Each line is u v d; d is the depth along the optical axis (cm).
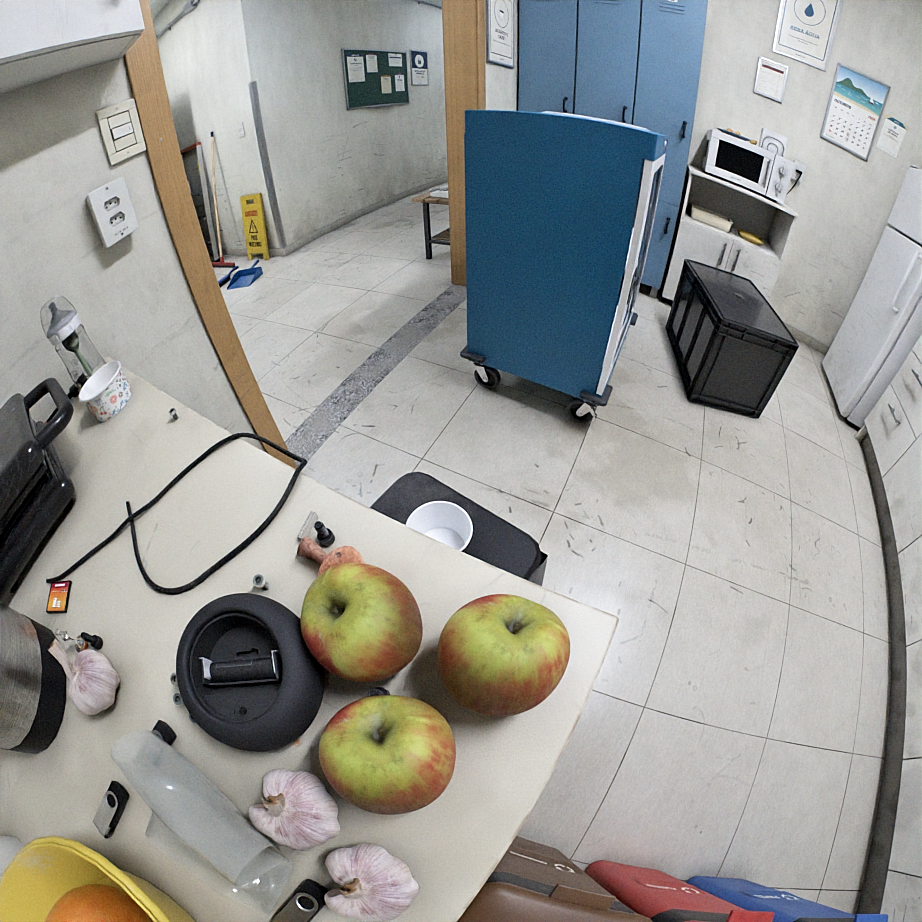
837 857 32.8
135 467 34.6
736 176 123.4
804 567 97.6
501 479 125.2
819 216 126.9
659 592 99.4
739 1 59.9
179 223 54.8
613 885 39.2
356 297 202.3
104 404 38.3
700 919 19.9
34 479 24.9
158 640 23.2
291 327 187.0
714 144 117.3
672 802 61.2
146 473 34.0
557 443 133.9
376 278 216.6
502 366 135.1
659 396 149.0
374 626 19.3
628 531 112.2
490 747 20.1
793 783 54.3
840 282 144.2
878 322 105.3
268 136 183.5
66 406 29.3
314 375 160.2
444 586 27.3
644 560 106.0
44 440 26.3
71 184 29.8
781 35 62.4
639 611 96.5
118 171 36.7
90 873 7.9
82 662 17.5
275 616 21.5
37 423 35.5
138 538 29.0
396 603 20.7
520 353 127.1
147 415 39.9
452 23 89.6
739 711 73.5
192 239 59.7
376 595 20.4
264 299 212.5
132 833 12.1
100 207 36.0
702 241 158.0
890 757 44.4
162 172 44.5
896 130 58.1
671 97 108.0
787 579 96.0
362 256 241.8
